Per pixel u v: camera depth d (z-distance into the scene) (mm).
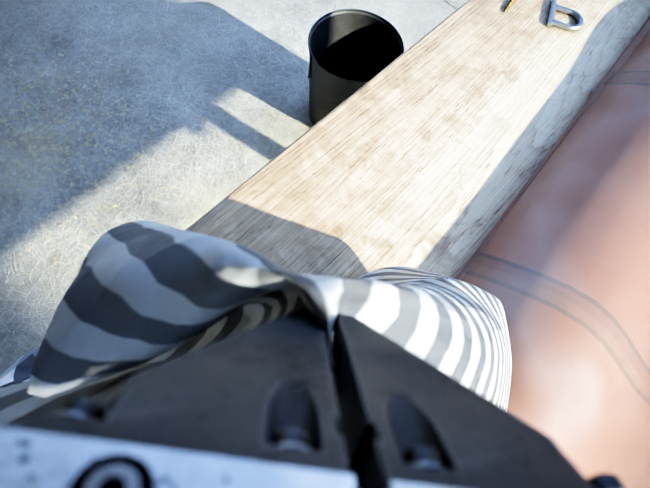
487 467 68
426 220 469
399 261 449
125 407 65
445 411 82
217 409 69
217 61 1490
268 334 100
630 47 578
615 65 571
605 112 514
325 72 1173
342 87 1195
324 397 79
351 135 500
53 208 1248
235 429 65
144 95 1414
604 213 434
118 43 1480
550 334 379
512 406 353
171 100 1416
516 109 535
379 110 516
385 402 81
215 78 1464
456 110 526
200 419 66
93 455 54
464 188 488
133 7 1543
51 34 1469
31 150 1307
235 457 59
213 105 1424
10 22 1472
